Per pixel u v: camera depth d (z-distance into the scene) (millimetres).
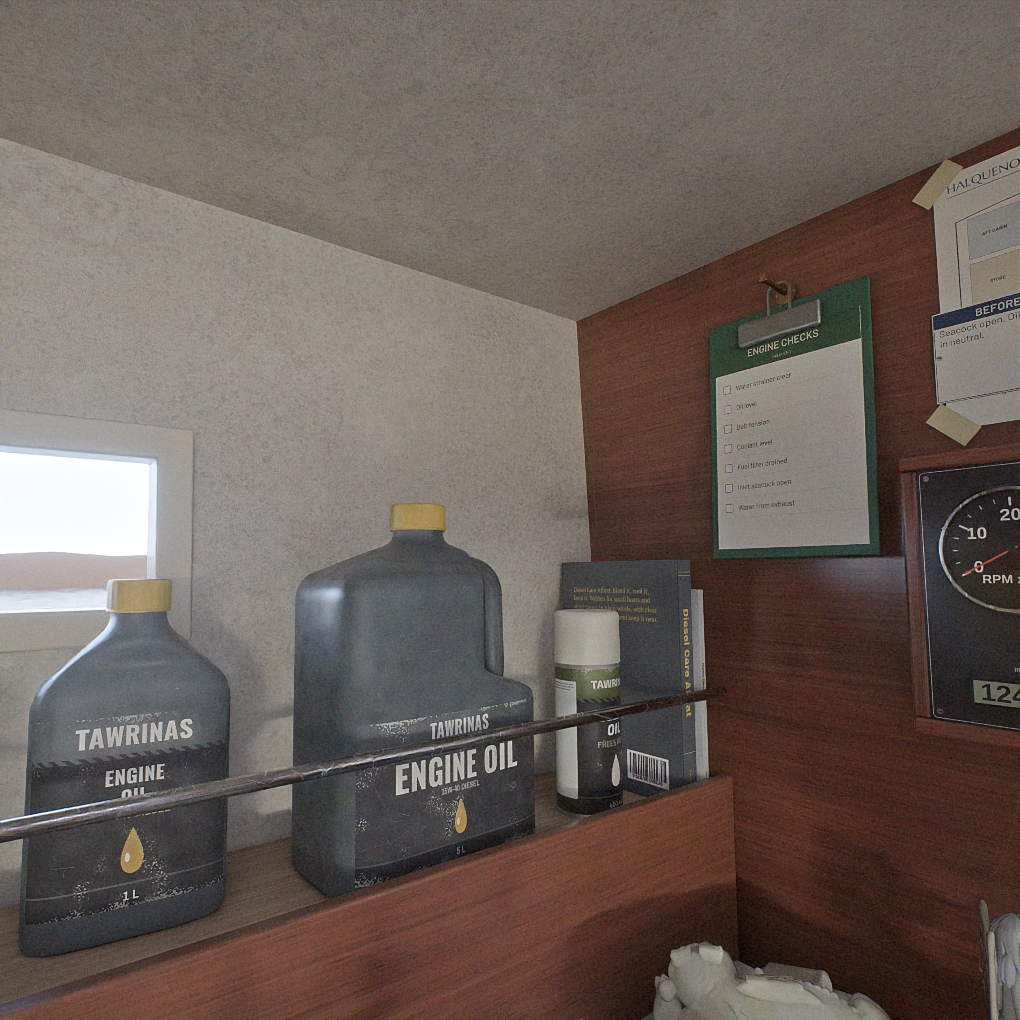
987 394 517
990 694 476
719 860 624
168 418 575
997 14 409
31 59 449
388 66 453
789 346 636
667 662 662
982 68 452
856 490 577
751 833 661
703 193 599
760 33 424
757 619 666
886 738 566
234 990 362
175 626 550
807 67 452
